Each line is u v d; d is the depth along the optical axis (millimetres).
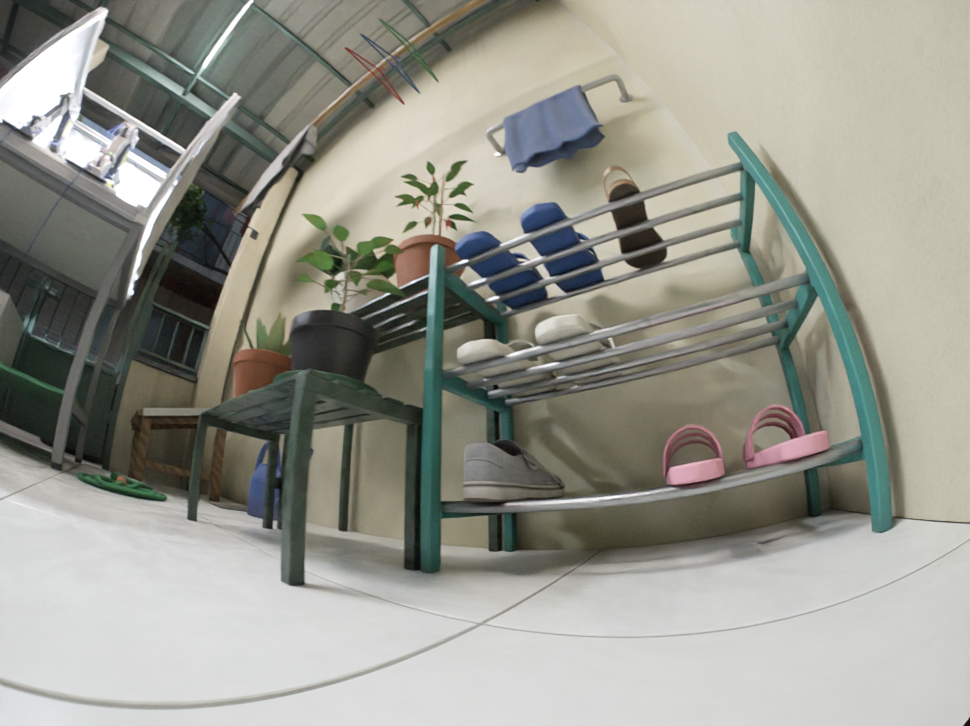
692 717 65
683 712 70
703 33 306
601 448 595
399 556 526
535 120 857
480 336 845
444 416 823
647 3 412
